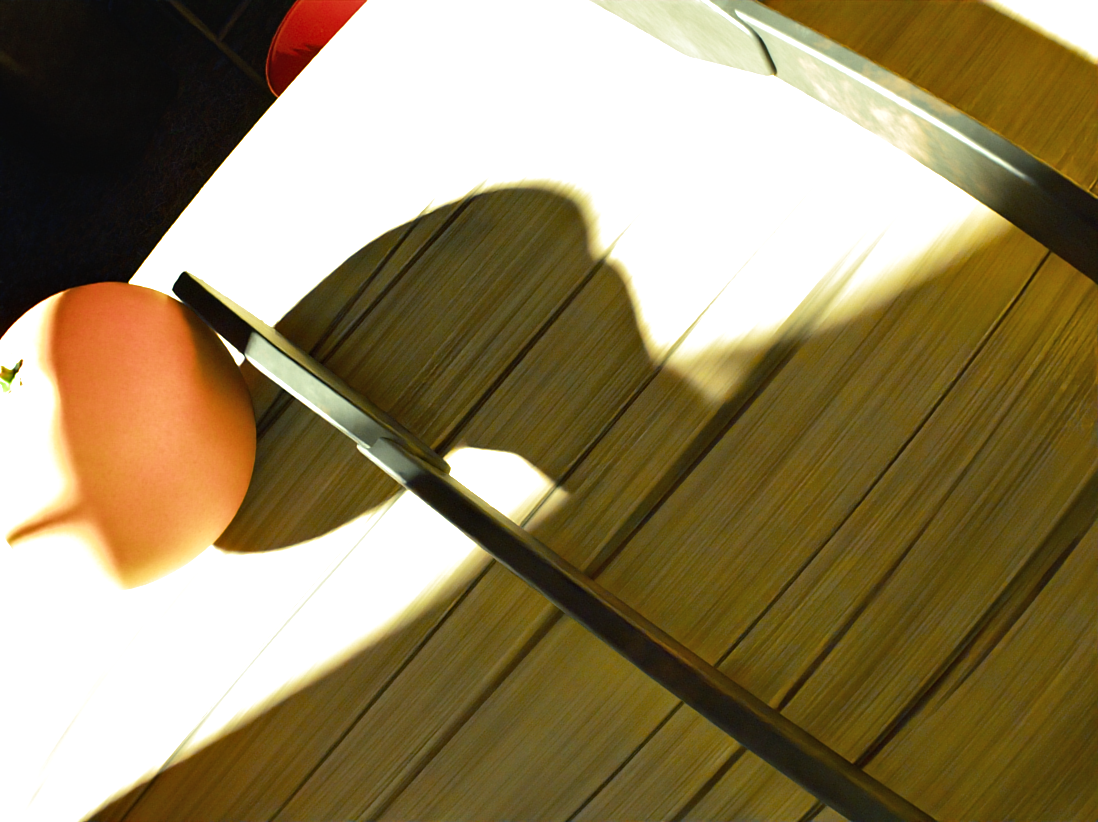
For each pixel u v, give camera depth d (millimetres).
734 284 141
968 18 139
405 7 204
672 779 119
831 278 135
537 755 129
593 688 129
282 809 143
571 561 137
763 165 147
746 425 133
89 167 1757
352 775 140
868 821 88
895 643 113
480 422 153
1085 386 113
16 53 1431
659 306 146
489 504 135
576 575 116
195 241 207
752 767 115
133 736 163
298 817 142
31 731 178
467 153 176
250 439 157
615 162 160
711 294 143
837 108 132
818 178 141
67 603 185
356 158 191
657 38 164
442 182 177
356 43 207
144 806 157
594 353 148
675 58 163
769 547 125
